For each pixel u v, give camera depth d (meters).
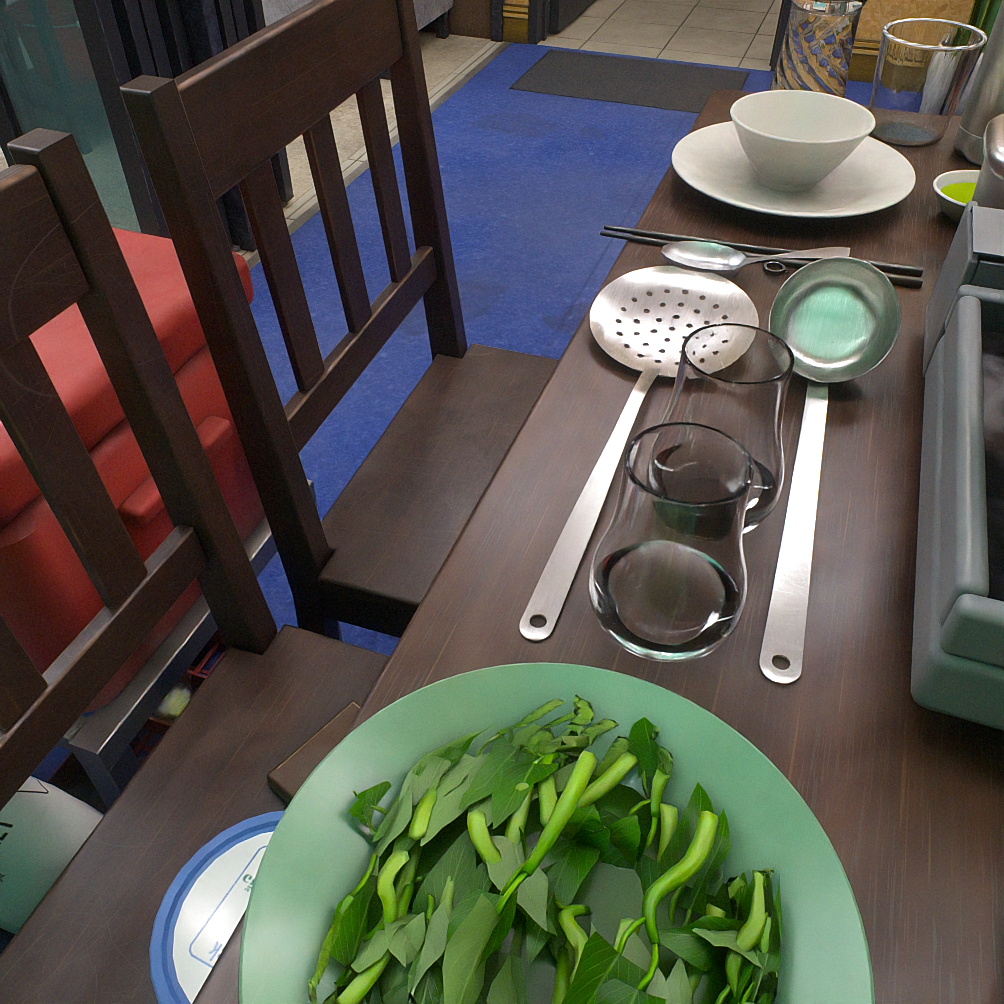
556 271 2.184
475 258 2.231
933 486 0.434
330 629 0.939
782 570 0.444
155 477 0.673
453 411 1.040
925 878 0.338
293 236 2.314
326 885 0.313
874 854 0.345
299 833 0.317
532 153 2.704
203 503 0.686
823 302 0.575
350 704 0.727
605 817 0.334
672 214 0.741
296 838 0.316
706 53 3.386
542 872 0.311
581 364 0.584
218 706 0.747
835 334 0.576
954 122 0.885
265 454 0.770
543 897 0.303
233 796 0.688
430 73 3.223
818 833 0.314
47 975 0.596
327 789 0.329
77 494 0.584
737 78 3.172
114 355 0.599
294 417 0.803
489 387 1.074
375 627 0.897
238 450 0.915
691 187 0.779
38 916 0.623
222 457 0.890
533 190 2.516
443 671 0.406
